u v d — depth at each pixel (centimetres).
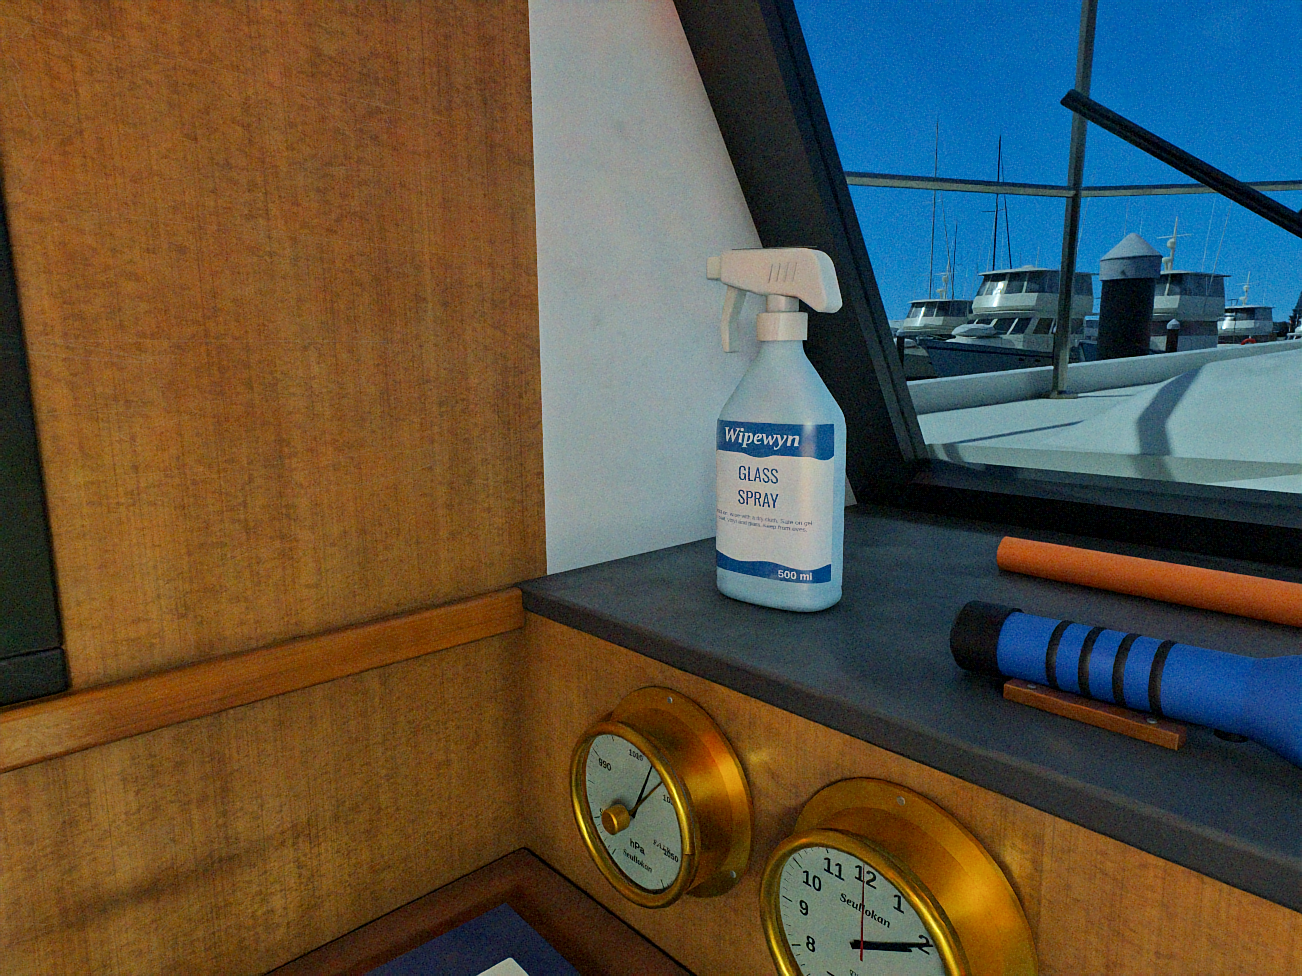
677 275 73.1
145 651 48.4
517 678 66.4
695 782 48.1
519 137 61.0
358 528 56.1
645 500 73.6
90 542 46.0
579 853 63.1
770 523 56.3
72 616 45.8
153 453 47.5
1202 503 70.2
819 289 53.5
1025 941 36.8
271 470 51.9
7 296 42.1
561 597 60.8
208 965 52.9
